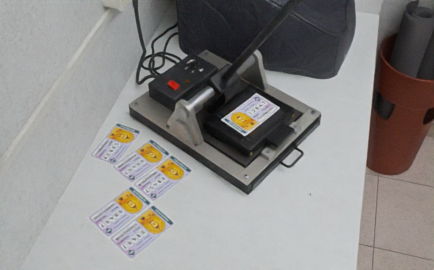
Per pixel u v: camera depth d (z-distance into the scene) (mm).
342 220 991
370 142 2028
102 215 997
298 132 1085
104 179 1057
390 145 1966
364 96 1224
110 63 1145
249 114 1090
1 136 792
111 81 1170
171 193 1033
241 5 1169
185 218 993
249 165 1030
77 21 959
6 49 762
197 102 1043
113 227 979
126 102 1210
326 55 1218
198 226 981
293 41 1196
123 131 1147
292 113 1102
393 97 1806
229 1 1172
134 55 1280
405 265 1826
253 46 952
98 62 1083
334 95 1227
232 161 1037
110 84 1167
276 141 1041
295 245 954
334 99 1217
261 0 1154
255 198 1025
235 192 1035
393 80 1766
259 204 1015
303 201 1020
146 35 1337
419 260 1839
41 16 837
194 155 1077
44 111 882
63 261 931
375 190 2046
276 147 1040
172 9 1466
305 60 1225
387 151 1994
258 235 968
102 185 1046
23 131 834
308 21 1167
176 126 1065
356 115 1182
